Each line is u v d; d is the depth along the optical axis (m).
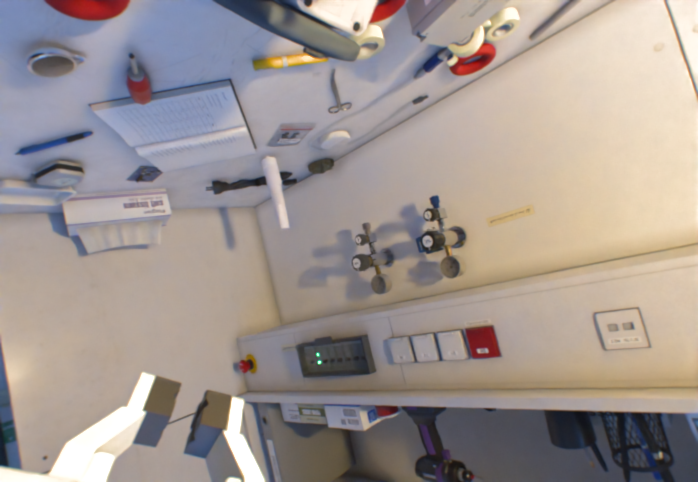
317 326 1.037
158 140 0.763
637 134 0.697
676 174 0.668
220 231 1.366
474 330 0.728
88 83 0.583
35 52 0.483
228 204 1.364
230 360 1.285
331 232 1.224
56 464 0.111
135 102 0.612
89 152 0.782
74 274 1.051
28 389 0.937
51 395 0.962
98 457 0.118
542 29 0.723
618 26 0.699
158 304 1.176
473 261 0.924
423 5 0.553
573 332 0.630
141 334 1.126
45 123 0.654
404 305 0.901
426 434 0.923
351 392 0.961
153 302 1.168
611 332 0.592
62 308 1.017
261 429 1.281
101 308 1.075
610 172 0.729
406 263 1.050
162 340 1.160
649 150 0.688
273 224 1.413
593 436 0.682
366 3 0.434
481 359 0.739
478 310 0.733
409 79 0.806
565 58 0.758
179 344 1.190
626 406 0.561
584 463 0.899
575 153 0.763
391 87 0.821
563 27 0.753
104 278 1.096
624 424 0.631
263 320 1.400
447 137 0.936
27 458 0.908
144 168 0.909
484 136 0.877
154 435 0.144
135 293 1.140
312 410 1.083
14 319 0.949
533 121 0.807
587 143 0.749
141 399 0.139
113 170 0.887
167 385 0.149
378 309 0.985
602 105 0.727
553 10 0.689
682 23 0.644
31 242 1.005
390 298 1.097
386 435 1.287
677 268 0.537
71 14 0.433
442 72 0.811
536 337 0.668
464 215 0.928
